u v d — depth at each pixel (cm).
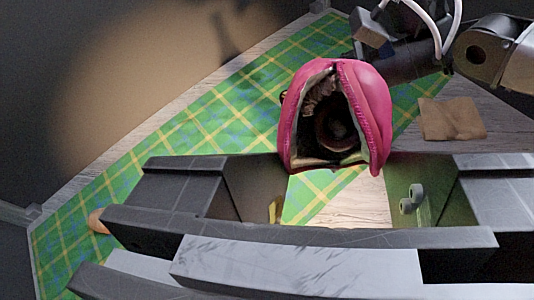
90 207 66.2
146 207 5.8
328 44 82.1
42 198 69.1
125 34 58.7
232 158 6.8
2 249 54.2
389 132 9.8
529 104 53.2
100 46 56.3
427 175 6.6
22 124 53.5
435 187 6.0
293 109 9.9
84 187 70.3
